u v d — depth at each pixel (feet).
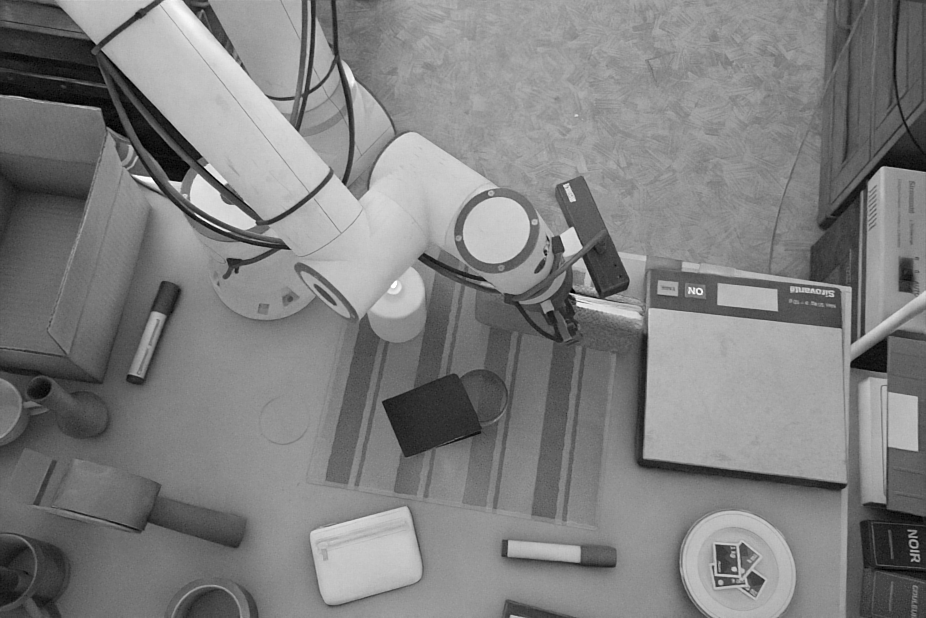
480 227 2.715
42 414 3.770
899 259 5.443
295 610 3.525
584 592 3.558
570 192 3.061
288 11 2.992
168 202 4.098
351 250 2.722
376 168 2.887
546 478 3.700
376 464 3.709
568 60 7.321
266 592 3.545
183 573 3.566
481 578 3.570
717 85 7.256
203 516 3.474
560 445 3.746
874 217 5.633
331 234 2.691
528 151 7.041
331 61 3.291
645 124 7.132
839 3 6.762
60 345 3.353
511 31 7.407
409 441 3.725
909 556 4.942
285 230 2.692
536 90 7.225
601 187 6.944
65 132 3.633
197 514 3.468
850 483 5.173
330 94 3.326
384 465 3.708
